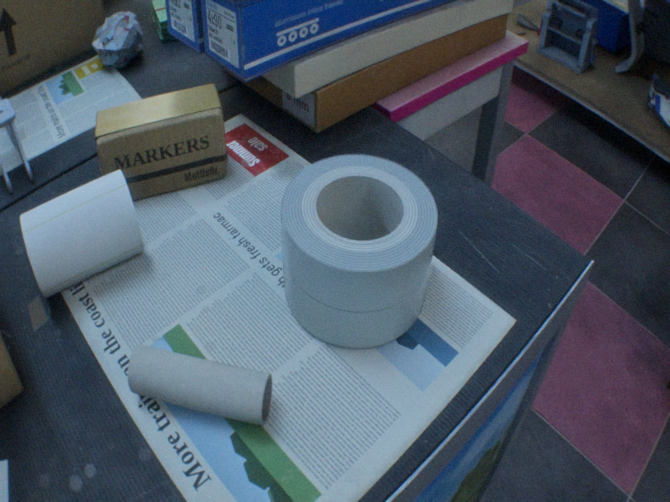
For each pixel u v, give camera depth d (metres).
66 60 0.783
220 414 0.366
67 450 0.352
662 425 1.210
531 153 2.037
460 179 0.573
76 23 0.766
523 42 0.840
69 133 0.635
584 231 1.733
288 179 0.567
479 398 0.394
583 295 1.535
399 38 0.650
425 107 0.749
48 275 0.416
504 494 1.126
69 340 0.420
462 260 0.491
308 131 0.630
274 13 0.516
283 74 0.581
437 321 0.443
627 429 1.214
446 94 0.737
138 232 0.452
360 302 0.391
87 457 0.350
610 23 2.302
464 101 0.819
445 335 0.433
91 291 0.458
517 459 1.185
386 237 0.396
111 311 0.443
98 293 0.456
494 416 0.518
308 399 0.393
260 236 0.509
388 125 0.642
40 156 0.603
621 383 1.313
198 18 0.555
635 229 1.747
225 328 0.436
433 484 0.464
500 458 0.686
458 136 2.094
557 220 1.768
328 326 0.413
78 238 0.423
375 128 0.636
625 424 1.225
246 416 0.360
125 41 0.717
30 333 0.422
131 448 0.359
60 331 0.426
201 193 0.551
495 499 1.119
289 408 0.387
